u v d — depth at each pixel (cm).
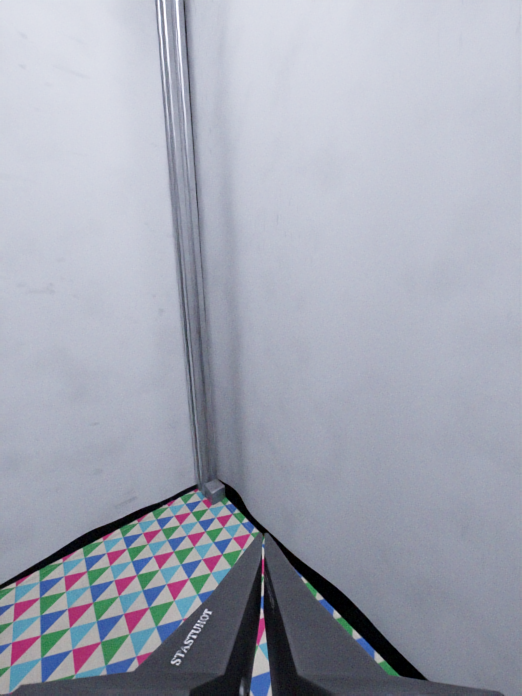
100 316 39.2
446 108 17.9
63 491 39.4
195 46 39.2
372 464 26.9
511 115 15.5
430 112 18.7
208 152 40.9
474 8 16.0
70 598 32.9
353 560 30.8
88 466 41.2
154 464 46.9
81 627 29.9
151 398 45.0
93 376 39.7
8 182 31.6
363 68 22.0
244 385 41.0
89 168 35.9
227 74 33.9
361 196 23.8
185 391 49.1
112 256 39.0
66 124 33.8
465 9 16.3
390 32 20.0
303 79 26.0
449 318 19.6
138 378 43.4
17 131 31.4
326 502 32.4
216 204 41.4
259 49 29.3
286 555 73.3
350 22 22.1
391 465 25.1
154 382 45.0
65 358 37.5
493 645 20.2
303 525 35.7
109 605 32.1
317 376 30.4
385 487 26.0
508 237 16.5
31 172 32.7
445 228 19.0
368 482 27.6
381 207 22.6
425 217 19.9
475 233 17.7
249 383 39.7
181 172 39.5
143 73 38.6
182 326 45.5
